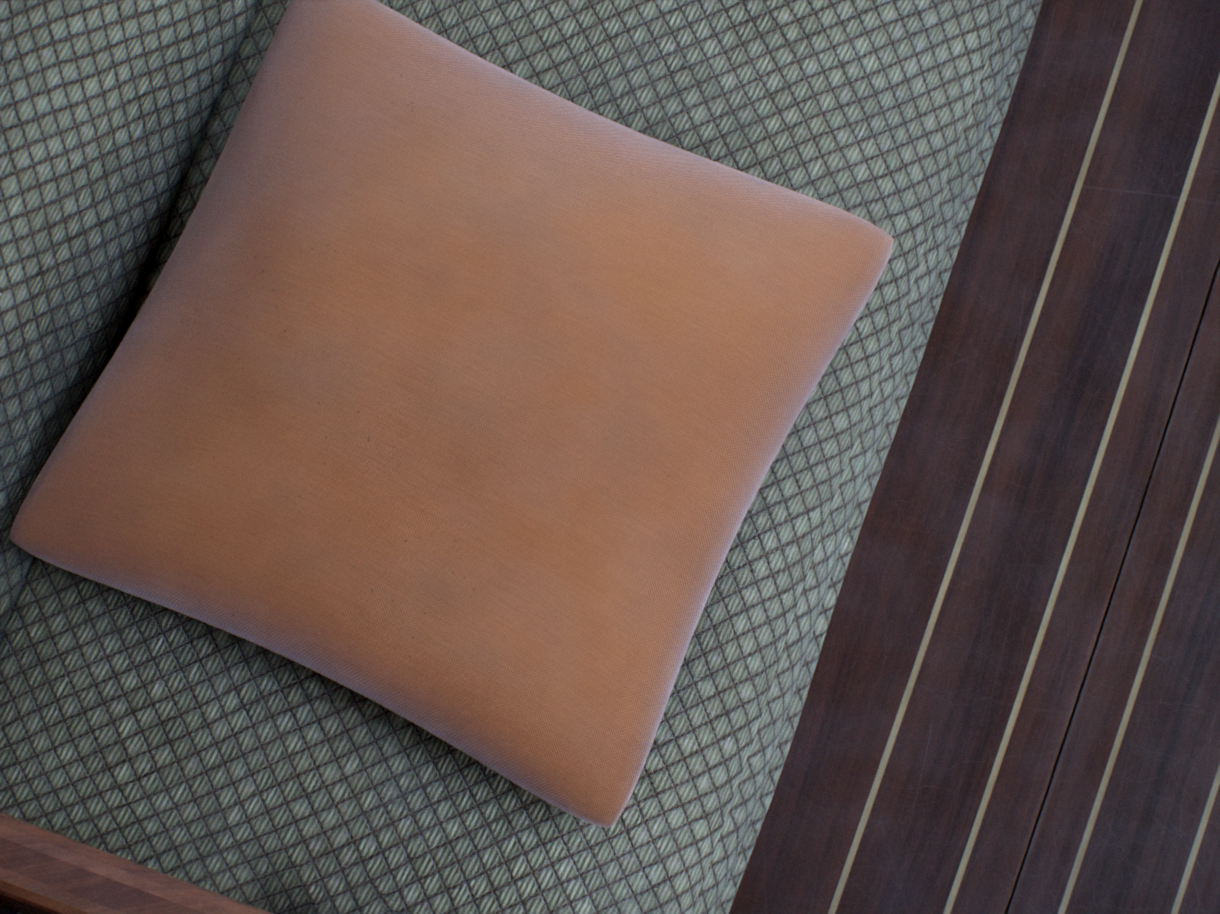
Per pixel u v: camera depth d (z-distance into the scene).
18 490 1.450
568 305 1.368
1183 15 1.978
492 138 1.400
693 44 1.530
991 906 1.853
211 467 1.376
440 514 1.367
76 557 1.407
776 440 1.420
